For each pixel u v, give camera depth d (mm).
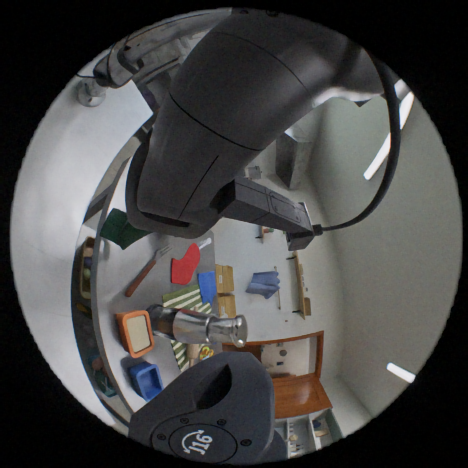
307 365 3020
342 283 1803
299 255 2134
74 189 121
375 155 720
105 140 172
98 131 141
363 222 1211
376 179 830
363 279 1242
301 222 111
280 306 1888
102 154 176
